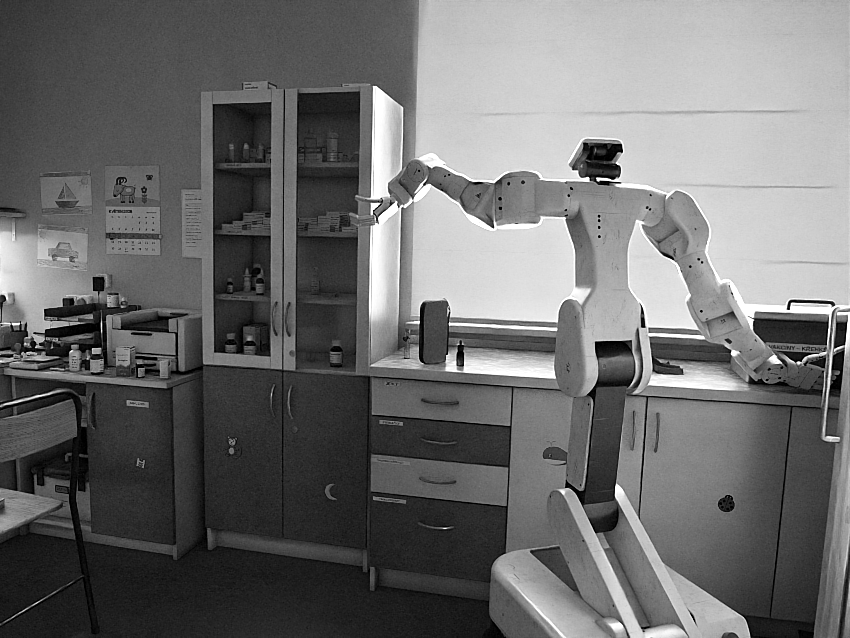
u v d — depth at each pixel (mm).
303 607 2394
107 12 3140
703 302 1869
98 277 3212
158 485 2674
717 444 2174
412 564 2458
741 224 2603
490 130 2784
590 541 1761
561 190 1753
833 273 2546
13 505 2073
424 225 2887
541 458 2309
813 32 2479
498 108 2769
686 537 2226
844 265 2534
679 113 2613
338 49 2908
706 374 2387
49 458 3017
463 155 2820
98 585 2492
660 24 2597
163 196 3172
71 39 3199
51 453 3028
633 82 2640
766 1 2504
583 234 1800
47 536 2885
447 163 2838
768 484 2150
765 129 2549
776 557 2175
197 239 3141
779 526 2165
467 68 2780
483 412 2339
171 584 2522
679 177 2638
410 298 2952
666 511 2233
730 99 2567
